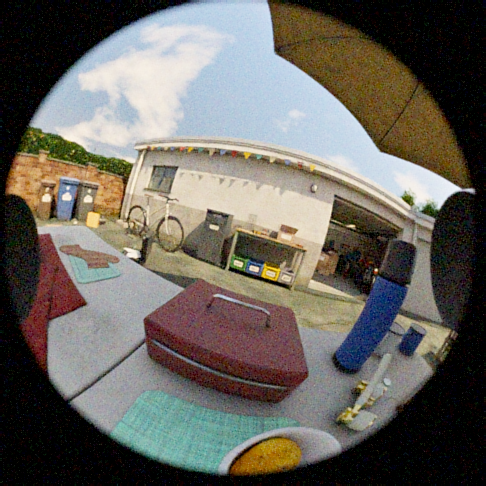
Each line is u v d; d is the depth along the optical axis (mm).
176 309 164
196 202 3175
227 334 148
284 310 234
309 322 1494
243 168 2938
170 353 115
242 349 128
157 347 125
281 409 91
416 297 1633
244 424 67
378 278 172
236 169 2967
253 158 2884
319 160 2402
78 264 223
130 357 116
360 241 6909
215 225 2652
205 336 135
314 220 2729
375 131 692
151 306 247
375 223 3039
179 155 3211
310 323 1473
